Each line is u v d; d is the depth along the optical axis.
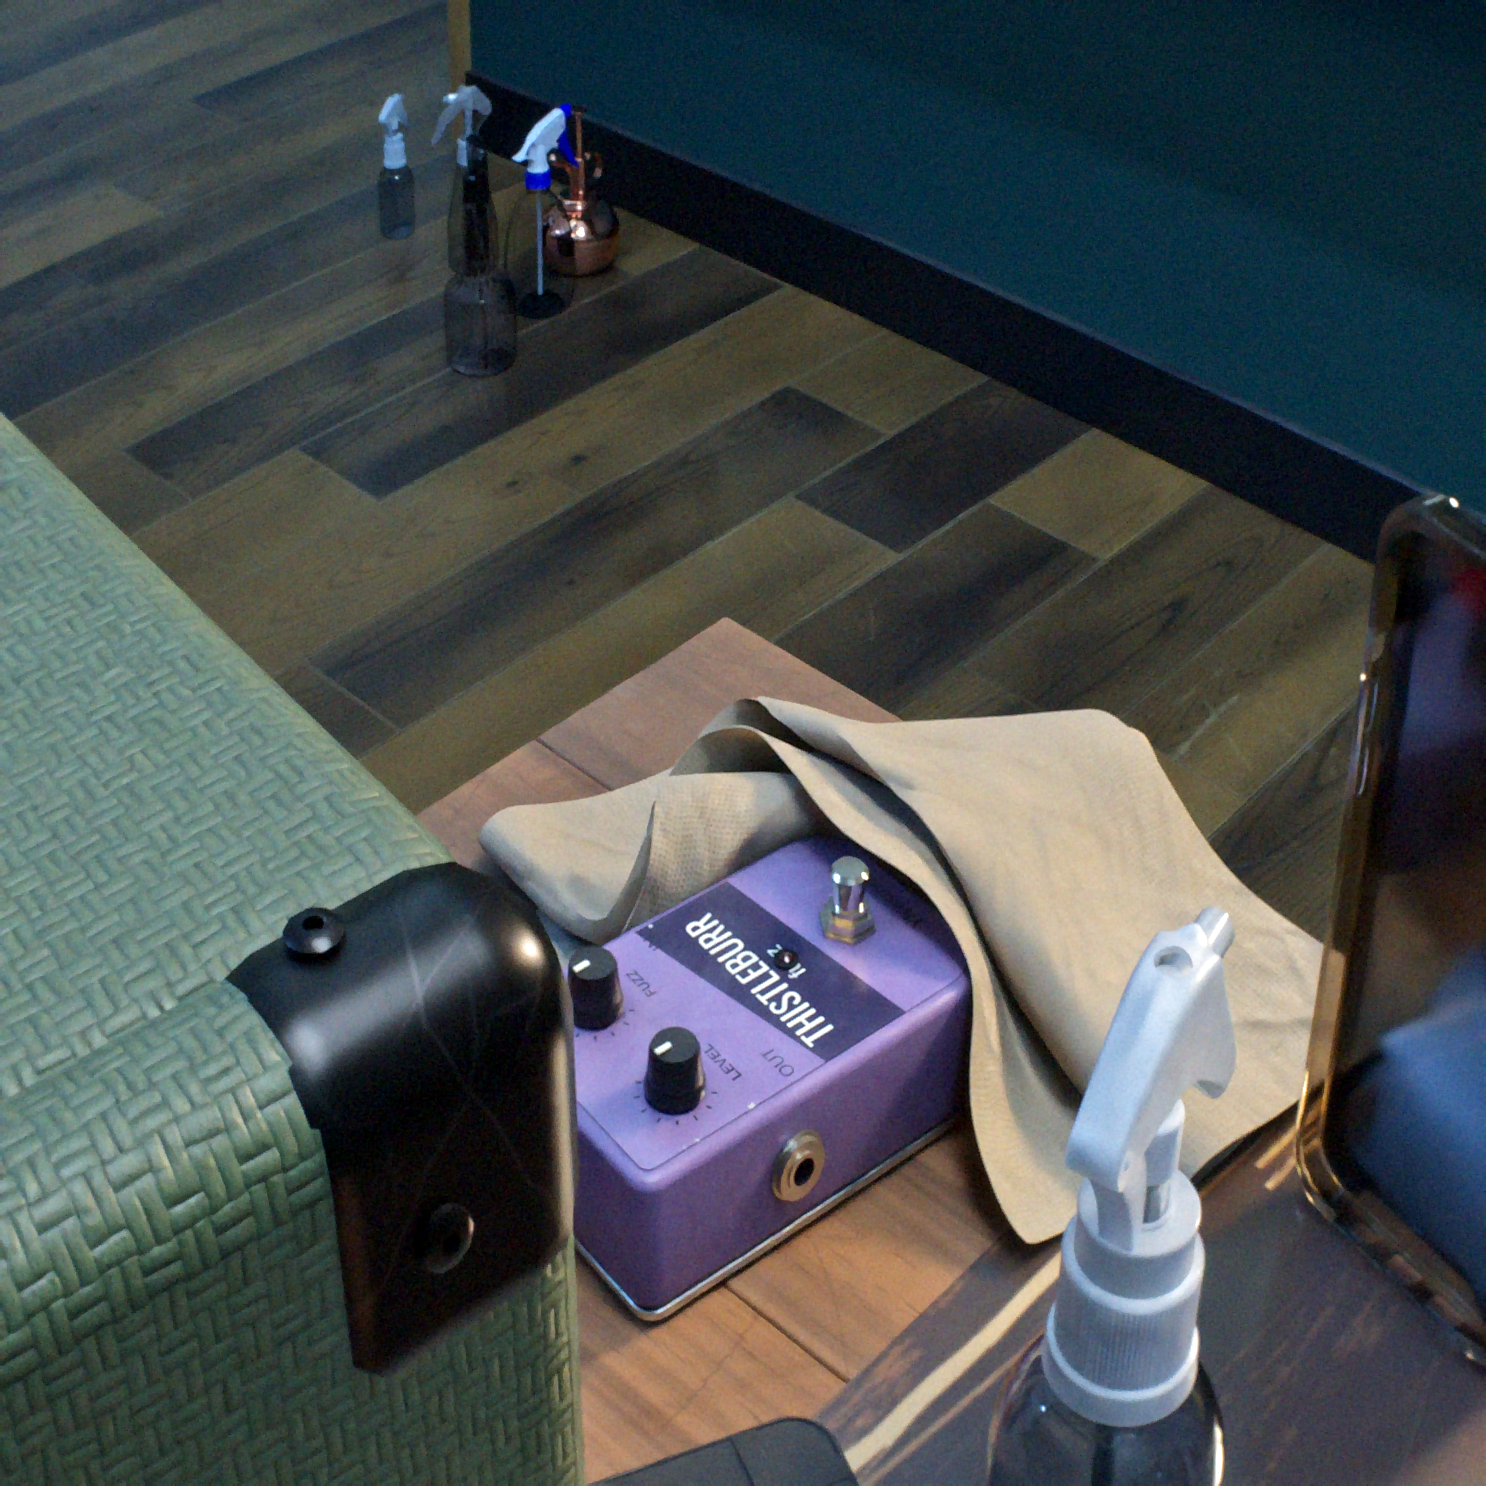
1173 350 2.537
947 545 2.439
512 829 0.687
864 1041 0.576
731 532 2.458
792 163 2.864
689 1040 0.556
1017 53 2.553
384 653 2.285
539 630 2.316
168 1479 0.174
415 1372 0.189
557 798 0.724
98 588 0.224
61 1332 0.162
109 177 3.237
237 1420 0.177
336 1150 0.175
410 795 2.109
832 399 2.685
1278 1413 0.535
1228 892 0.658
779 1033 0.578
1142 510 2.498
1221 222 2.431
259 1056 0.174
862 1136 0.585
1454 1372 0.542
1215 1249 0.577
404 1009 0.179
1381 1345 0.550
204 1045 0.174
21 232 3.099
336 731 2.185
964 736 0.669
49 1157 0.165
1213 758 2.152
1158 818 0.665
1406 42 2.188
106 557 0.229
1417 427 2.334
